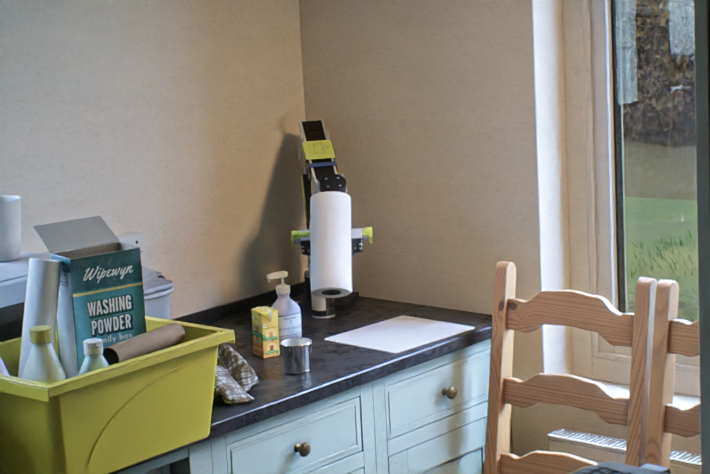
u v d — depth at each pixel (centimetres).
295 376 378.2
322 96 448.2
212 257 432.9
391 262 442.6
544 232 411.8
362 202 445.5
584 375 423.4
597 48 406.5
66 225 344.5
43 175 391.5
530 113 406.4
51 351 314.7
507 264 404.3
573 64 410.0
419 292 438.2
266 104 442.4
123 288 336.9
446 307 433.2
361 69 438.0
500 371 405.4
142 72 410.7
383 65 433.1
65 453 309.6
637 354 381.5
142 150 412.8
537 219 410.3
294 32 447.8
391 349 396.3
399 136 433.6
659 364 378.0
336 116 446.3
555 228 415.0
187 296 427.7
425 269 435.6
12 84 383.0
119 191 408.6
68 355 336.6
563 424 415.7
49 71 390.3
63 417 307.4
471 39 413.9
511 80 408.3
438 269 432.8
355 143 443.6
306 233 410.9
